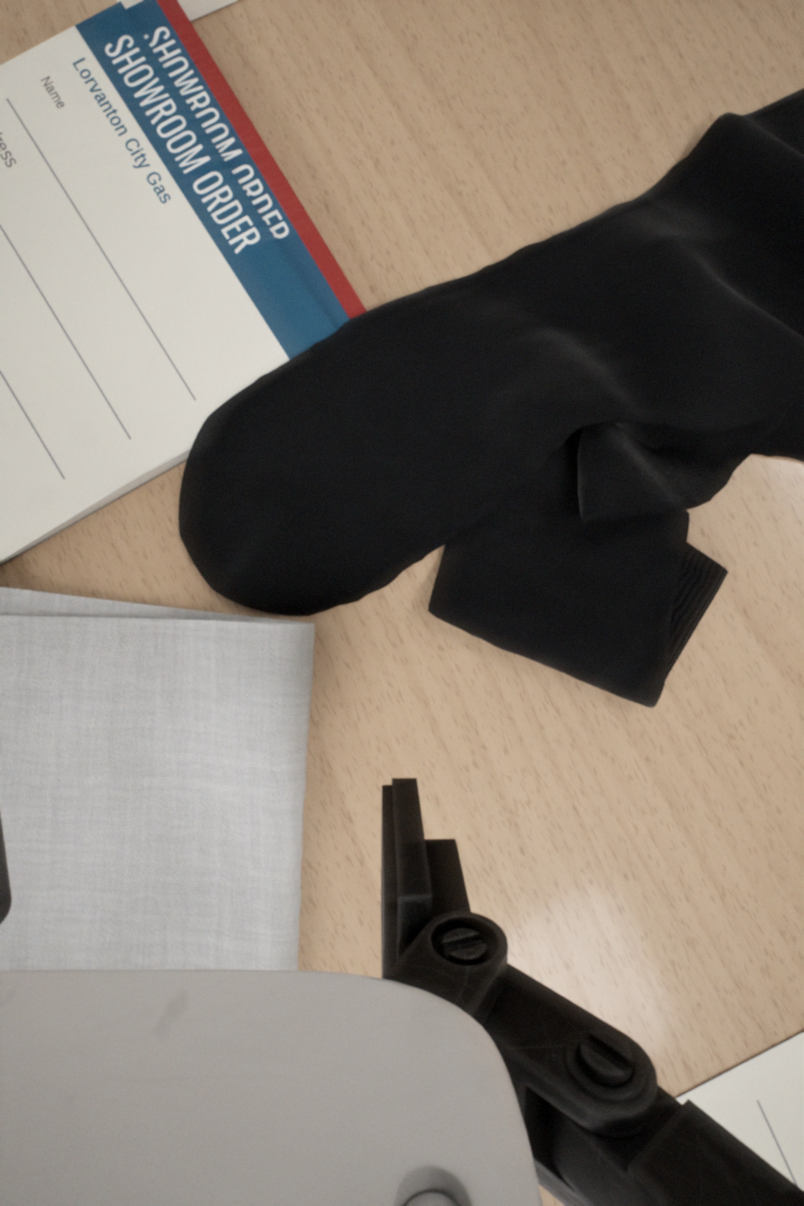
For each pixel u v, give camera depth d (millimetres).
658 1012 202
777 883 206
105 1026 57
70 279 207
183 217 210
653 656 199
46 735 201
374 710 207
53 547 208
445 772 206
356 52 226
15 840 198
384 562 208
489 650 210
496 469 204
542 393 194
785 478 218
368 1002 61
